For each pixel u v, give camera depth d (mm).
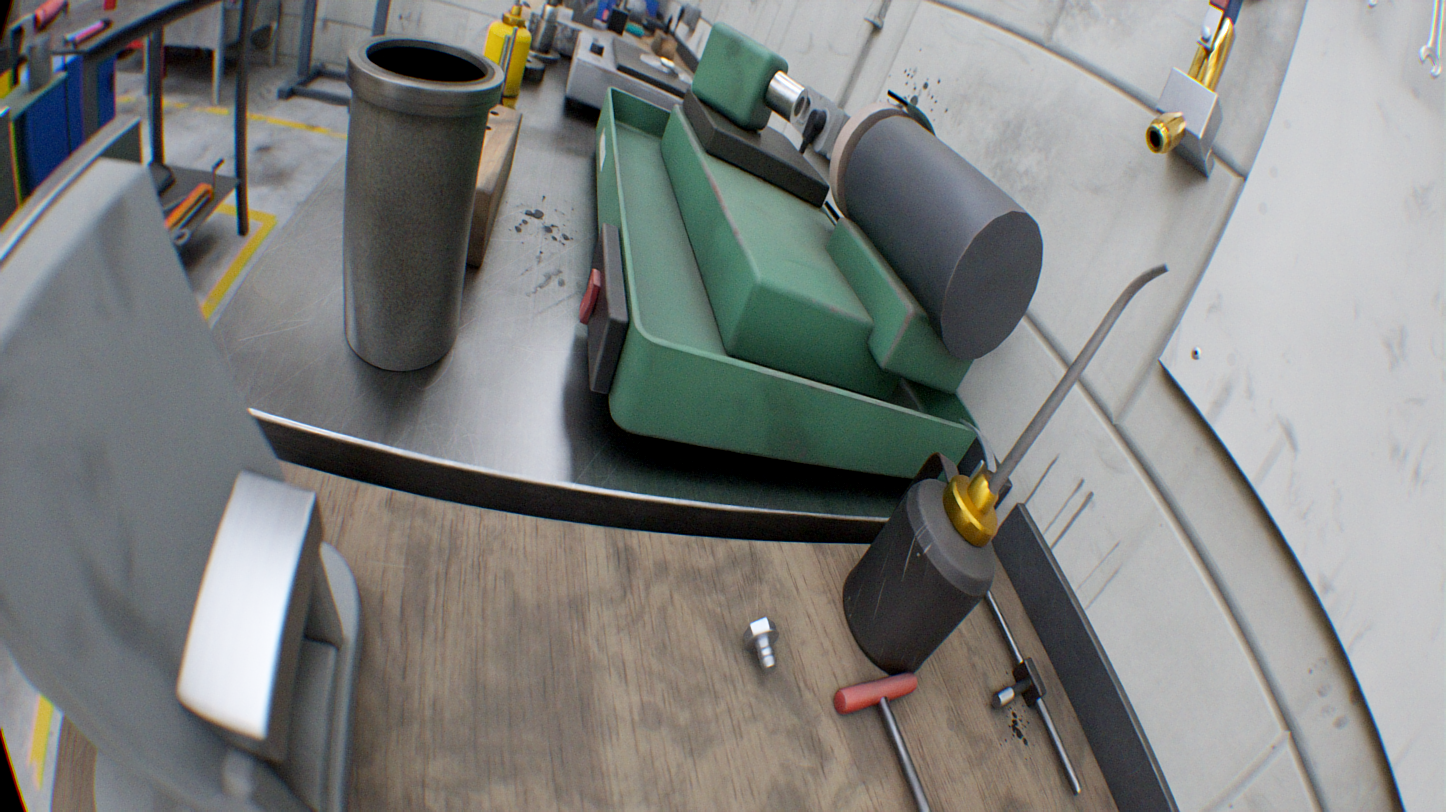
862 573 314
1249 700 209
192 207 823
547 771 170
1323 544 167
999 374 520
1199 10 285
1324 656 152
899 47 740
